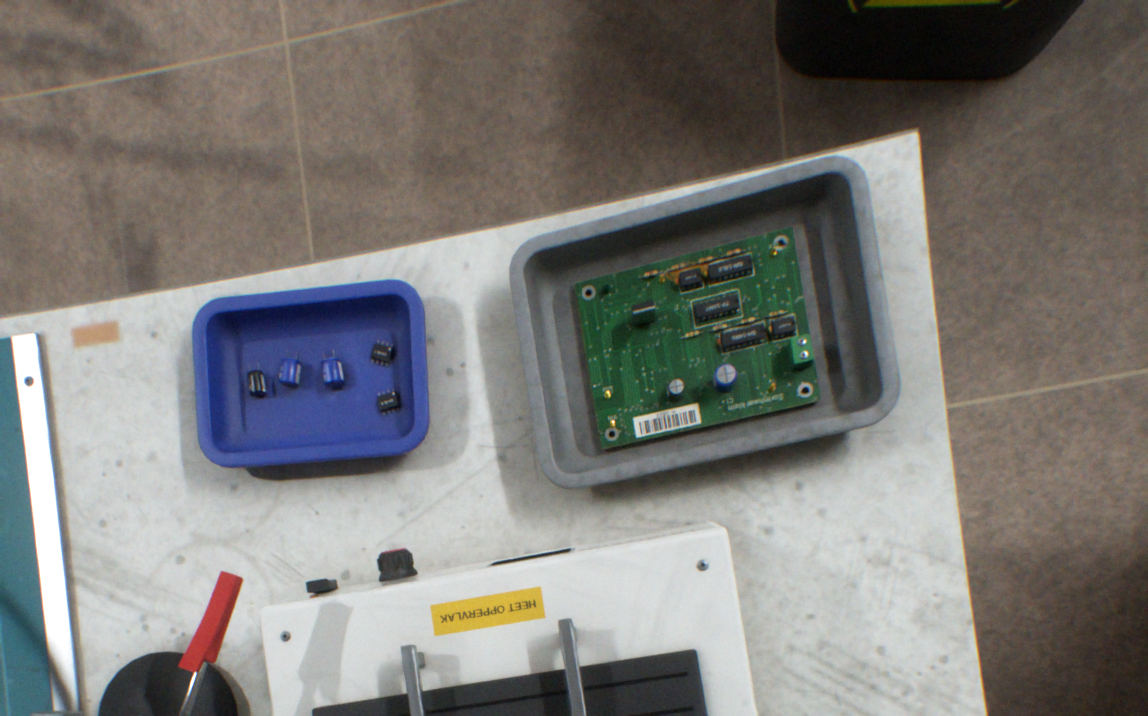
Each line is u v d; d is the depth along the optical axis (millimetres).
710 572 426
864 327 462
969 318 1224
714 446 464
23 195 1443
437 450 512
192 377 536
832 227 475
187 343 537
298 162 1374
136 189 1414
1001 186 1222
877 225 478
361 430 515
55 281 1433
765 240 479
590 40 1309
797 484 481
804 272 479
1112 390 1197
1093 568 1195
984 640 1212
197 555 534
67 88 1434
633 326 488
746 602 484
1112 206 1203
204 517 533
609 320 490
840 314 475
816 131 1259
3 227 1447
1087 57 1212
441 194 1339
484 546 507
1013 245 1218
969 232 1226
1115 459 1194
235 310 512
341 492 520
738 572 485
